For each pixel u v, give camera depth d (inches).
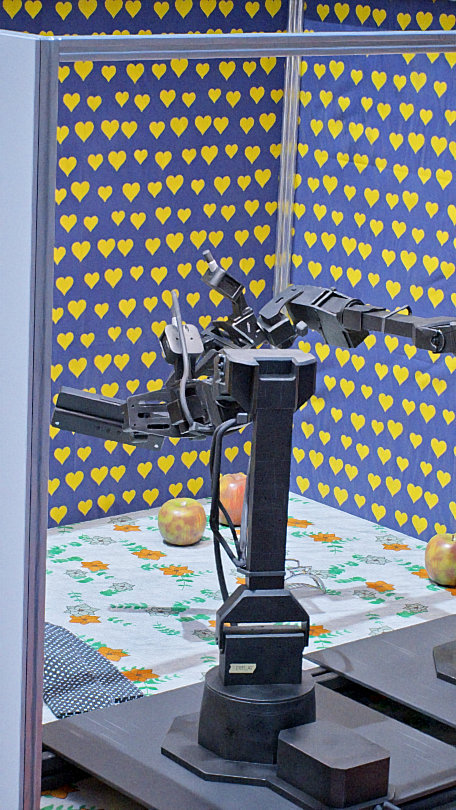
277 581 89.93
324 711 96.52
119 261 126.59
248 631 90.54
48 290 70.96
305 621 90.56
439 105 122.82
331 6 128.86
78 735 92.55
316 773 86.09
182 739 91.75
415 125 124.54
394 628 113.08
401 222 126.47
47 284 70.89
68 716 99.01
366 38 77.94
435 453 126.66
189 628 111.64
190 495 134.47
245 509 93.37
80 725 93.65
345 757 86.29
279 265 134.71
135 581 118.70
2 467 73.07
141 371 129.58
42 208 70.06
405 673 101.66
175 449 132.79
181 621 112.64
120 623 111.91
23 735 74.50
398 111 125.50
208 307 132.00
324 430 134.22
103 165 124.24
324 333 110.10
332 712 96.44
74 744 91.57
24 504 72.30
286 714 89.39
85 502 128.95
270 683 90.78
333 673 101.87
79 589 116.94
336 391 132.87
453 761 91.63
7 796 75.51
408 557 125.22
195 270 130.64
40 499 72.78
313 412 134.82
